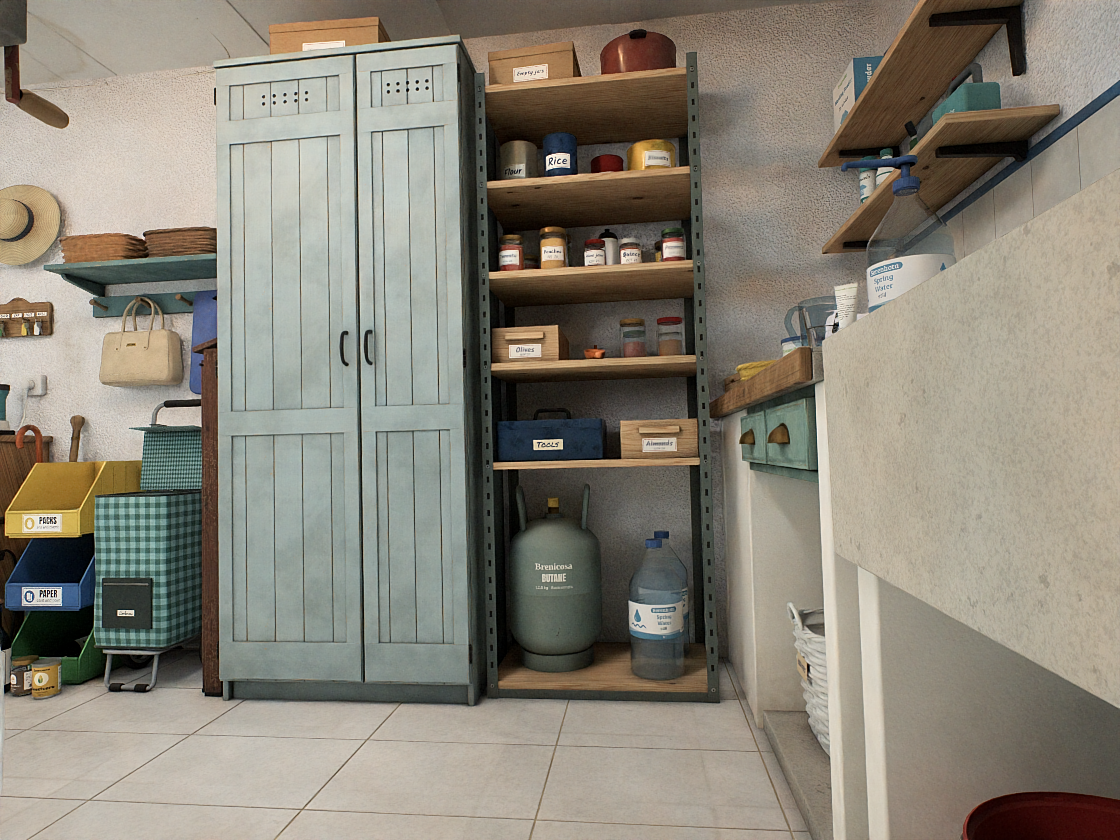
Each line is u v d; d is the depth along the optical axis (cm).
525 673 204.0
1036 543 45.4
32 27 236.9
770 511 173.1
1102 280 37.9
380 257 198.2
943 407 58.3
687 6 235.7
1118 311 36.7
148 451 237.6
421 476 194.1
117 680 222.5
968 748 86.2
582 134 233.8
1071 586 41.8
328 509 197.3
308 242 201.2
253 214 203.8
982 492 52.2
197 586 224.7
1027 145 144.1
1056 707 85.1
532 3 232.1
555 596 201.7
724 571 231.9
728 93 238.0
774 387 119.5
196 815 137.0
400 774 152.3
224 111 205.7
